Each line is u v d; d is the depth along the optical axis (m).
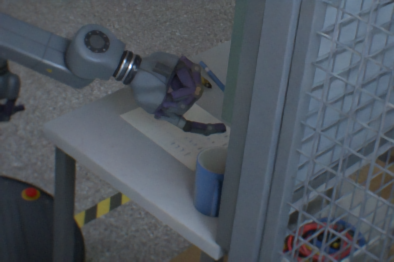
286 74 1.477
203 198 1.748
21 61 1.901
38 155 3.257
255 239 1.625
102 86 3.642
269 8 1.447
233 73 1.643
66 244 2.077
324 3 1.419
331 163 1.770
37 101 3.514
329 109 1.766
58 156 1.972
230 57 1.636
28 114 3.442
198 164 1.731
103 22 4.030
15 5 4.066
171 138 1.945
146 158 1.884
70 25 3.981
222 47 2.259
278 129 1.527
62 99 3.542
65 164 1.968
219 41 4.008
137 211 3.082
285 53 1.454
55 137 1.920
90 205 3.078
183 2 4.247
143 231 3.007
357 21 1.709
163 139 1.939
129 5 4.173
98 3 4.157
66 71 1.894
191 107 2.042
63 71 1.896
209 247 1.710
